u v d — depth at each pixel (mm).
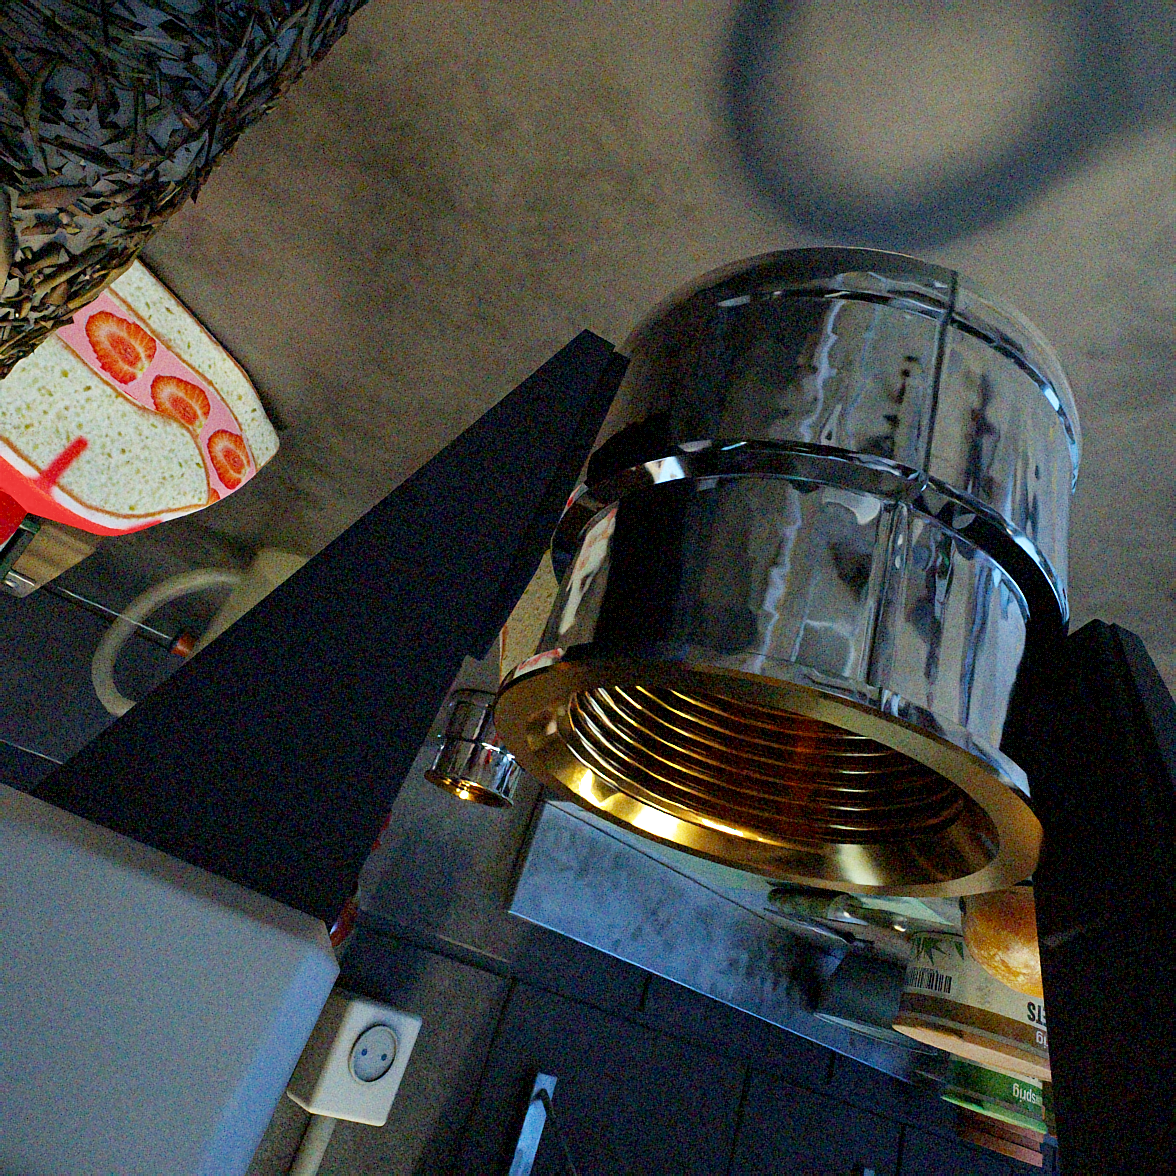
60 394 208
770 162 145
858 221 149
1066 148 129
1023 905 552
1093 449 178
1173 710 81
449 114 156
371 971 711
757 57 131
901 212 145
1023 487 74
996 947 557
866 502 71
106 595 536
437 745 625
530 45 140
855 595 67
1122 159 128
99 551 458
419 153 165
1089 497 191
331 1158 670
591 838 864
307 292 213
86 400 213
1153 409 165
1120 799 74
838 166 142
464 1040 763
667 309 91
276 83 71
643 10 130
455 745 459
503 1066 788
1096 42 116
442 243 184
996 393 77
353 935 704
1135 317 149
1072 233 140
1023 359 81
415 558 52
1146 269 141
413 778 760
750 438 72
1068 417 85
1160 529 193
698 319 86
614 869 881
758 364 78
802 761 105
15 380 199
